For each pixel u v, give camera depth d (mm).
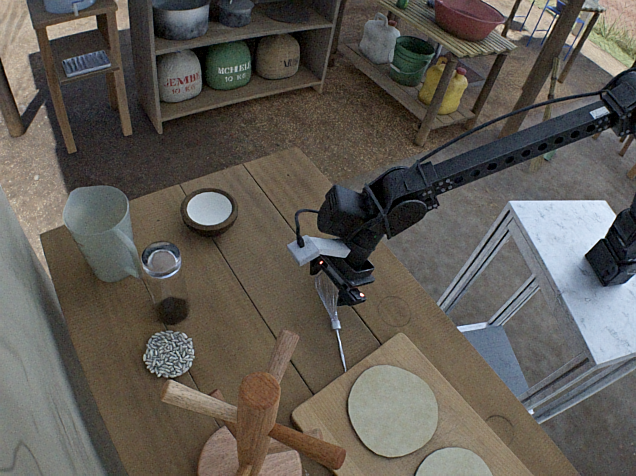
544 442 676
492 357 1443
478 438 643
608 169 2918
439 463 603
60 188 1871
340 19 2705
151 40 1791
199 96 2331
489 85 2525
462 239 2132
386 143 2521
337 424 623
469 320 1830
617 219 836
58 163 1966
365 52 2869
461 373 738
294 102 2620
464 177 613
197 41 1959
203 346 685
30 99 2243
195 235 820
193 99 2304
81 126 2162
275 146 2319
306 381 679
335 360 711
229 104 2493
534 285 1401
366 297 804
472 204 2317
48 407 431
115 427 575
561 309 870
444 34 2168
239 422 323
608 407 1661
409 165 2424
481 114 2983
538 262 939
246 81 2435
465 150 2635
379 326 770
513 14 3854
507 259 2105
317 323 749
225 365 672
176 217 838
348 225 649
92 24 2916
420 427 635
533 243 949
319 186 967
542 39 4530
